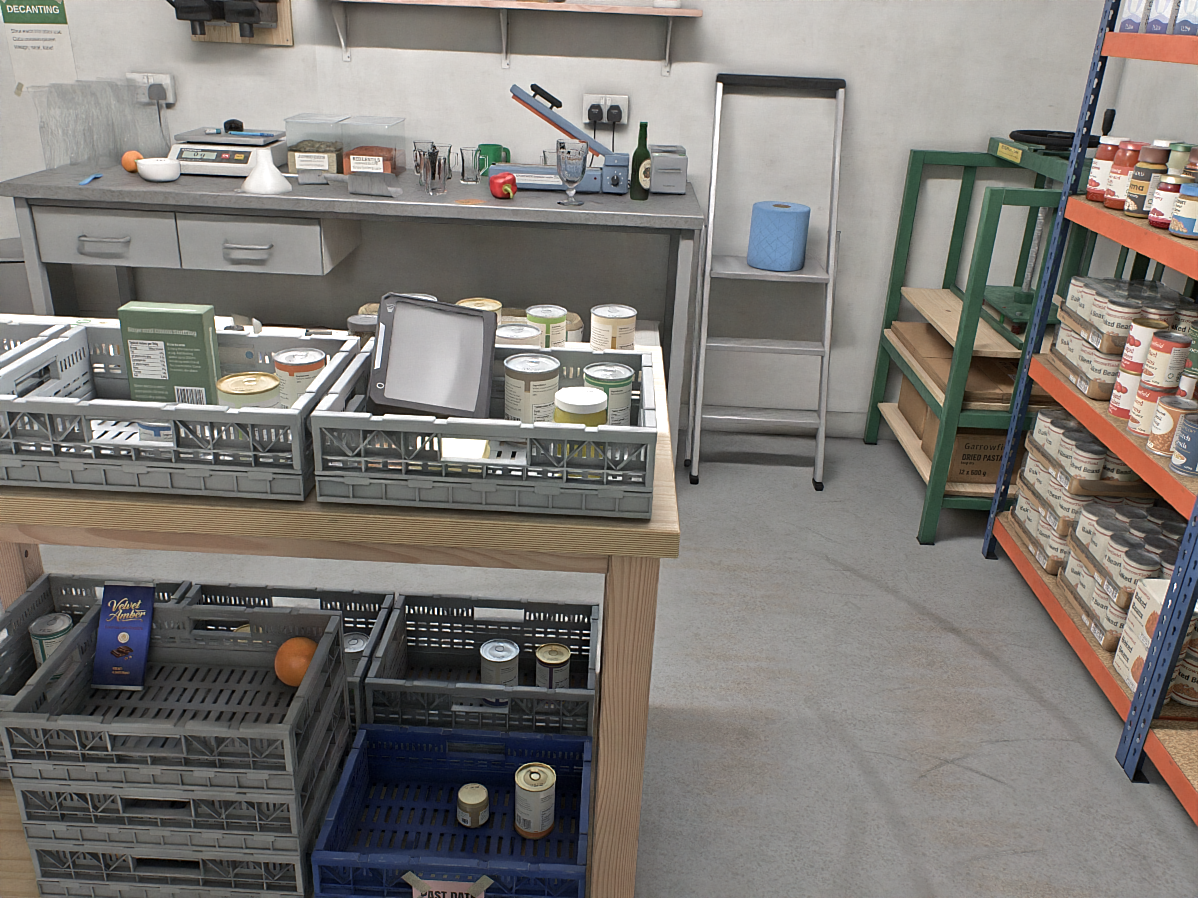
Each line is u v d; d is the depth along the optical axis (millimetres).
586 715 1774
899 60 3243
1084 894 1816
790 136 3347
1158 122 3004
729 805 1984
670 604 2647
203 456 1294
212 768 1404
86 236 2947
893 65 3250
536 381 1332
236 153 3099
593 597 2663
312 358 1370
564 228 2890
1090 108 2473
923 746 2169
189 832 1452
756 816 1959
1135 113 3142
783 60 3254
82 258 2976
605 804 1386
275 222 2915
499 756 1748
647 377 1327
